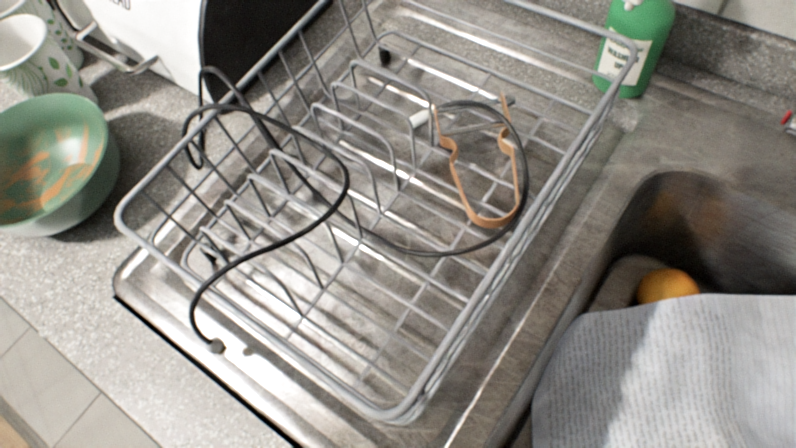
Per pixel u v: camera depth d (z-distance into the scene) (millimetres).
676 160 519
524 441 578
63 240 568
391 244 493
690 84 557
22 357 1500
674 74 570
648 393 522
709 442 500
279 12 615
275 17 614
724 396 516
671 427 512
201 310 507
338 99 584
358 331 485
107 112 647
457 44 628
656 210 576
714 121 534
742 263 569
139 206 576
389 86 613
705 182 517
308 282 514
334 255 496
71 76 604
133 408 474
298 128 475
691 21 531
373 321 462
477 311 404
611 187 514
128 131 628
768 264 548
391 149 465
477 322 449
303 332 491
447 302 488
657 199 560
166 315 508
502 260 370
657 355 528
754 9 493
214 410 464
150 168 598
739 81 552
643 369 528
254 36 601
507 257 372
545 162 544
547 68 594
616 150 538
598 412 542
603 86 556
